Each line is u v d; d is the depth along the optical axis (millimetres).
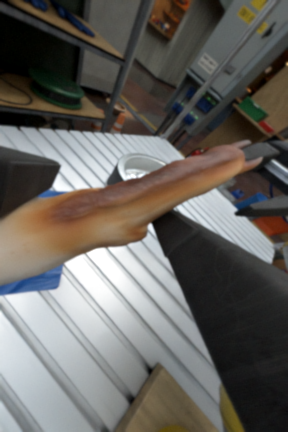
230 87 1197
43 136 377
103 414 178
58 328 199
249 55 1050
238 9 975
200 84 1283
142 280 289
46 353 190
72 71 946
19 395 158
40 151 344
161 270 321
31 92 788
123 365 210
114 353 212
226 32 1058
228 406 118
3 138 310
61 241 50
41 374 172
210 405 233
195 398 229
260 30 967
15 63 788
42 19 489
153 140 647
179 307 308
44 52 804
